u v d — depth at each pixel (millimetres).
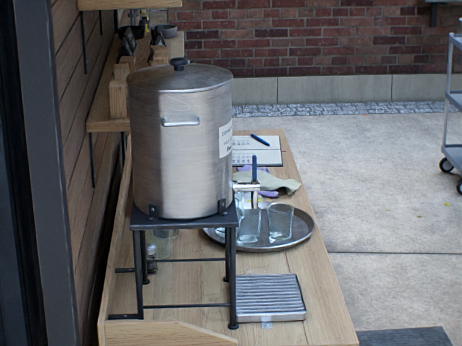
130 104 1874
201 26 6569
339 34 6594
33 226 3268
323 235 4563
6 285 2877
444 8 6516
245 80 6717
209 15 6537
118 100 2177
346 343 1909
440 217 4724
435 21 6524
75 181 1960
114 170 3017
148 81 1828
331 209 4874
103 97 2383
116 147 3129
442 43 6619
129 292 2158
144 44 2985
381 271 4164
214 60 6669
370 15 6538
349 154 5699
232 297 1953
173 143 1826
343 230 4612
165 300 2115
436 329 3644
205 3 6502
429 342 3552
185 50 6642
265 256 2320
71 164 1911
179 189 1864
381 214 4788
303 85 6733
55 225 1699
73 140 1956
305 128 6228
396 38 6606
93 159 2281
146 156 1867
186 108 1797
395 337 3601
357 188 5150
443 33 6591
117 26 3186
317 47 6635
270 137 3194
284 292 2091
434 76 6707
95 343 2247
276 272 2233
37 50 1568
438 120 6324
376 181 5244
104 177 2642
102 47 2700
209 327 1992
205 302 2100
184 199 1873
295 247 2364
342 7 6519
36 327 3247
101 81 2543
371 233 4565
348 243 4463
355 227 4642
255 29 6580
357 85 6734
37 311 3232
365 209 4859
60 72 1774
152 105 1810
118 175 3167
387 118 6397
